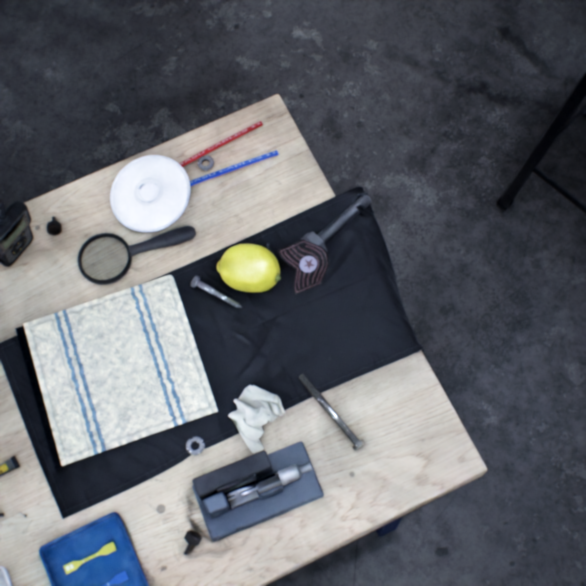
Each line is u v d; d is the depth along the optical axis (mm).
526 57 2684
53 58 2708
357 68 2681
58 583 1383
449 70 2673
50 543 1390
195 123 2629
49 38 2732
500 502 2265
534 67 2672
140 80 2679
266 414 1450
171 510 1419
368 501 1419
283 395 1475
